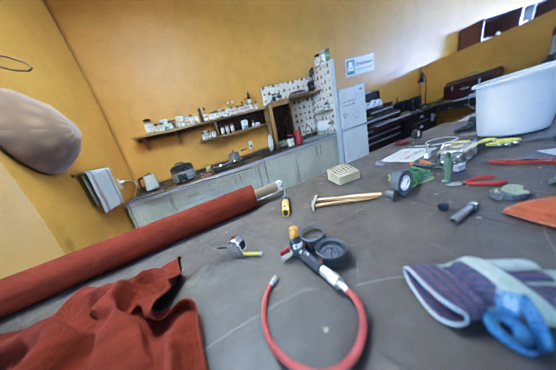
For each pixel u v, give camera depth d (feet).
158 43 8.569
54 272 2.785
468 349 1.127
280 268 2.041
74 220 5.045
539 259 1.520
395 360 1.135
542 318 1.121
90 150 6.577
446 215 2.146
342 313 1.434
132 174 8.930
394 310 1.369
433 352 1.136
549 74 3.371
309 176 10.299
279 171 9.573
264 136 10.971
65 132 4.687
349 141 10.715
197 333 1.594
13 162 4.212
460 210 2.058
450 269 1.422
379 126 11.197
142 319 1.879
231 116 9.504
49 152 4.498
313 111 11.871
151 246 3.145
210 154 10.023
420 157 3.968
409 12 13.456
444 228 1.974
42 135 4.368
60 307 2.386
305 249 2.023
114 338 1.580
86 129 6.776
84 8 7.719
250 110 9.809
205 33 9.141
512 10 15.558
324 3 11.104
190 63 9.090
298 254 2.085
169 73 8.854
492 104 3.775
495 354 1.100
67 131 4.719
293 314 1.527
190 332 1.603
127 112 8.529
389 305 1.406
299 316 1.499
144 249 3.114
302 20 10.772
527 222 1.842
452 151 3.269
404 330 1.252
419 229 2.042
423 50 14.511
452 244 1.773
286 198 3.428
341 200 3.018
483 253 1.633
